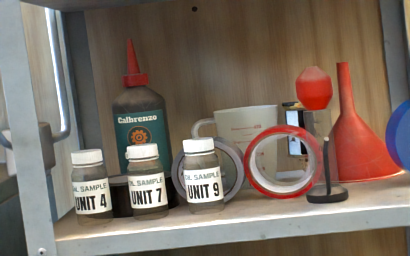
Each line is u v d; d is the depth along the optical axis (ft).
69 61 4.805
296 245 4.928
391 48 4.778
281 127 3.932
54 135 4.425
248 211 3.734
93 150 3.823
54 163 4.068
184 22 4.844
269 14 4.818
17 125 3.525
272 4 4.812
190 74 4.868
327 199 3.716
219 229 3.538
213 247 4.952
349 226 3.512
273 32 4.826
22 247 3.968
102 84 4.897
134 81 4.423
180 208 4.004
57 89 4.779
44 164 3.881
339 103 4.415
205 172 3.743
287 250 4.933
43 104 4.923
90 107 4.885
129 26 4.860
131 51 4.460
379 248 4.908
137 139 4.377
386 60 4.785
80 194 3.783
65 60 4.894
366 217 3.506
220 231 3.539
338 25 4.806
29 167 3.538
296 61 4.834
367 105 4.838
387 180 4.162
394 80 4.793
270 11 4.816
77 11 4.840
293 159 4.885
